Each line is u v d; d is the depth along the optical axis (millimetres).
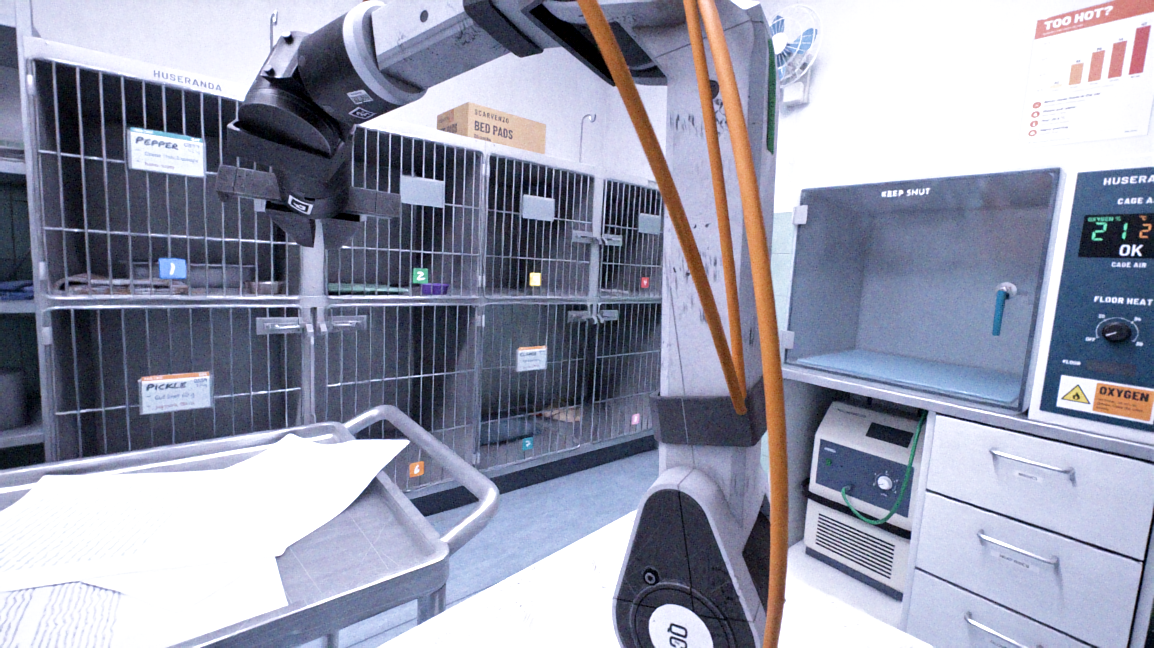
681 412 202
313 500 550
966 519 1275
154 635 346
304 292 1597
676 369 205
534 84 2868
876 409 1766
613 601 206
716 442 194
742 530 202
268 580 414
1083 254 1102
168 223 1353
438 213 2279
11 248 1653
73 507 506
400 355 2524
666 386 209
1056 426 1142
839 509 1699
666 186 121
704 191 195
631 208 3017
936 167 1833
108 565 416
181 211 1903
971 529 1267
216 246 1986
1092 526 1097
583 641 345
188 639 346
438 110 2525
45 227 1211
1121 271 1059
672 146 200
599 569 427
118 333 1829
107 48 1741
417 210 2480
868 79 2005
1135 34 1443
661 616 194
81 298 1260
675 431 205
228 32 1950
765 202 202
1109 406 1078
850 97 2061
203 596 389
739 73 185
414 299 1823
